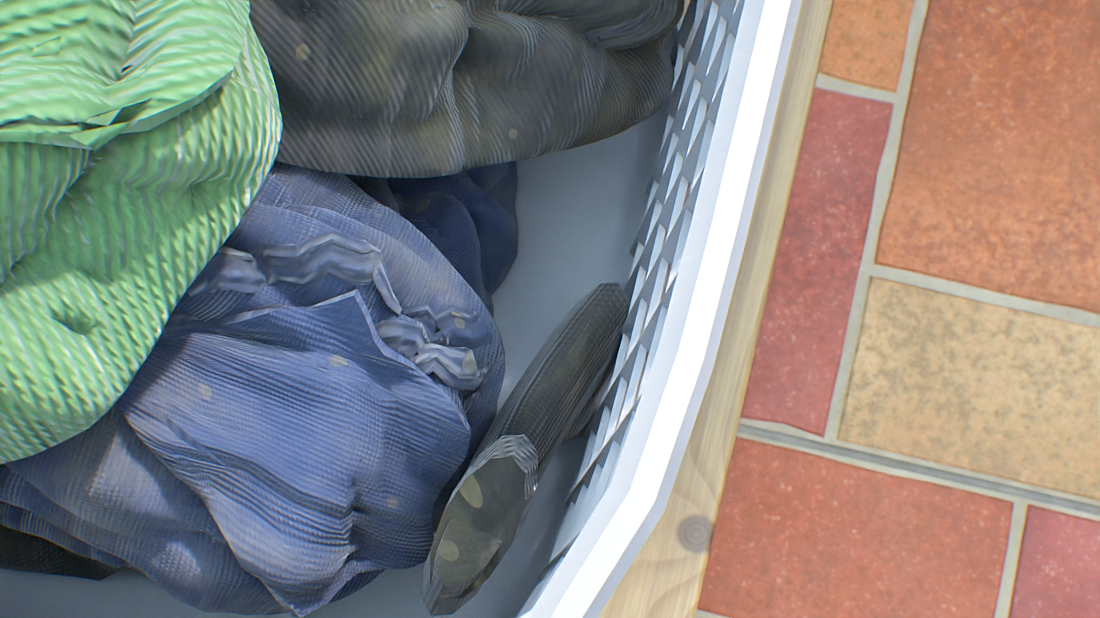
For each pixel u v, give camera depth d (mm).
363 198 590
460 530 542
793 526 1042
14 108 459
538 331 695
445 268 585
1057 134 1110
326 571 553
